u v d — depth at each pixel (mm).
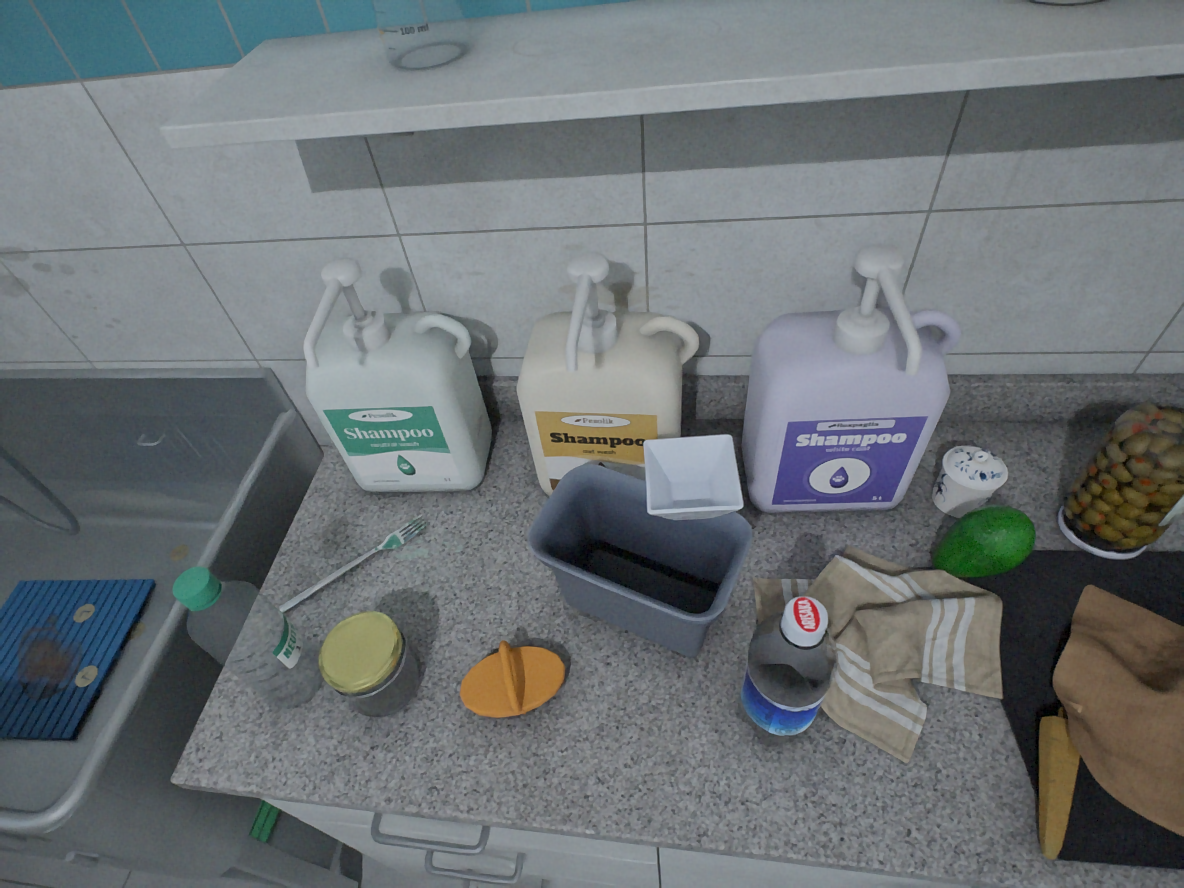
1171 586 692
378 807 651
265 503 993
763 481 772
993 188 663
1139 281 718
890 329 673
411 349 756
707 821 606
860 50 444
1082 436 836
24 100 725
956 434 863
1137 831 558
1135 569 709
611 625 746
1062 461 815
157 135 736
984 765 608
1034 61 406
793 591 744
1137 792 572
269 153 736
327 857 1275
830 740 638
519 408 968
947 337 678
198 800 863
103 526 1401
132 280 907
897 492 766
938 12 471
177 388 1033
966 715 638
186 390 1034
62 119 736
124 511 1383
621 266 788
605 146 681
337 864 1420
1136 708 601
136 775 762
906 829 582
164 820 805
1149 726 591
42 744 1093
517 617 767
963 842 571
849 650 674
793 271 764
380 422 799
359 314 733
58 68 693
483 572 814
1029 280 734
